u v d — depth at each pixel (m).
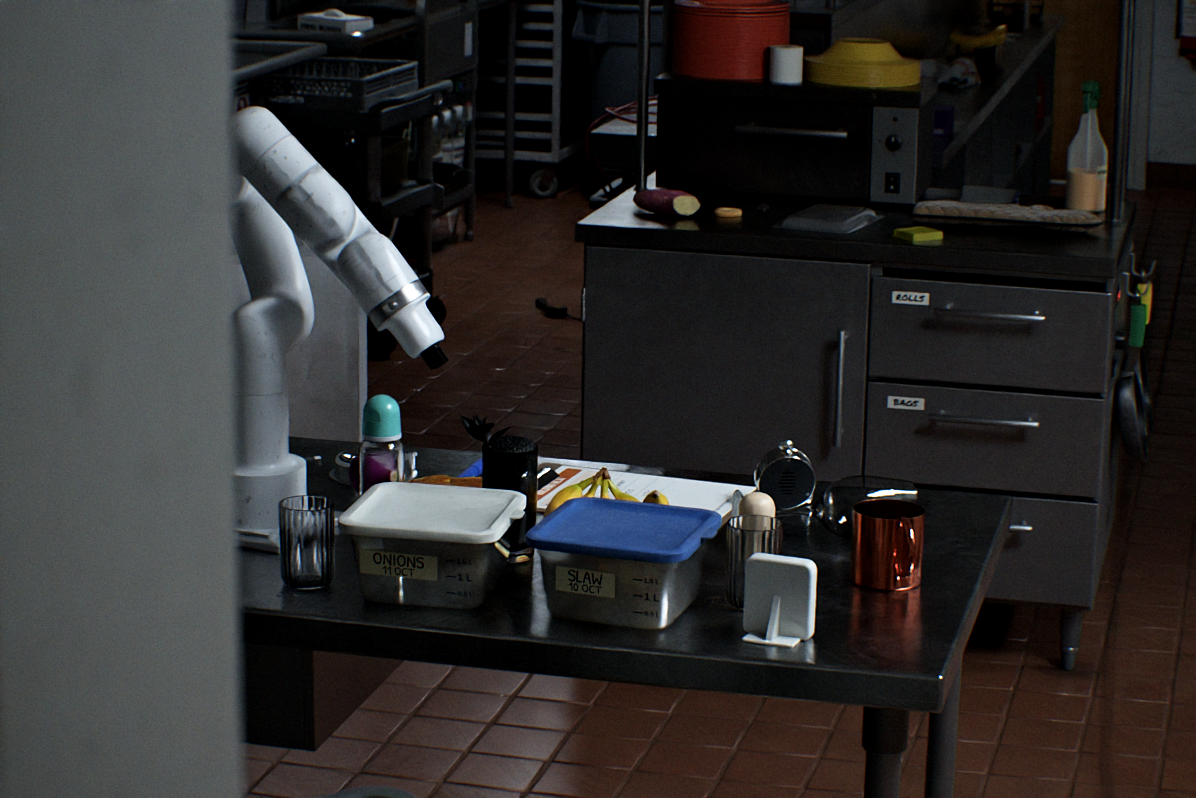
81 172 0.704
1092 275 5.369
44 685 0.705
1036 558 5.534
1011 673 5.623
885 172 5.856
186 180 0.774
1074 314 5.399
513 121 10.951
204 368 0.799
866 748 3.032
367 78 8.219
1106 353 5.400
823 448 5.594
